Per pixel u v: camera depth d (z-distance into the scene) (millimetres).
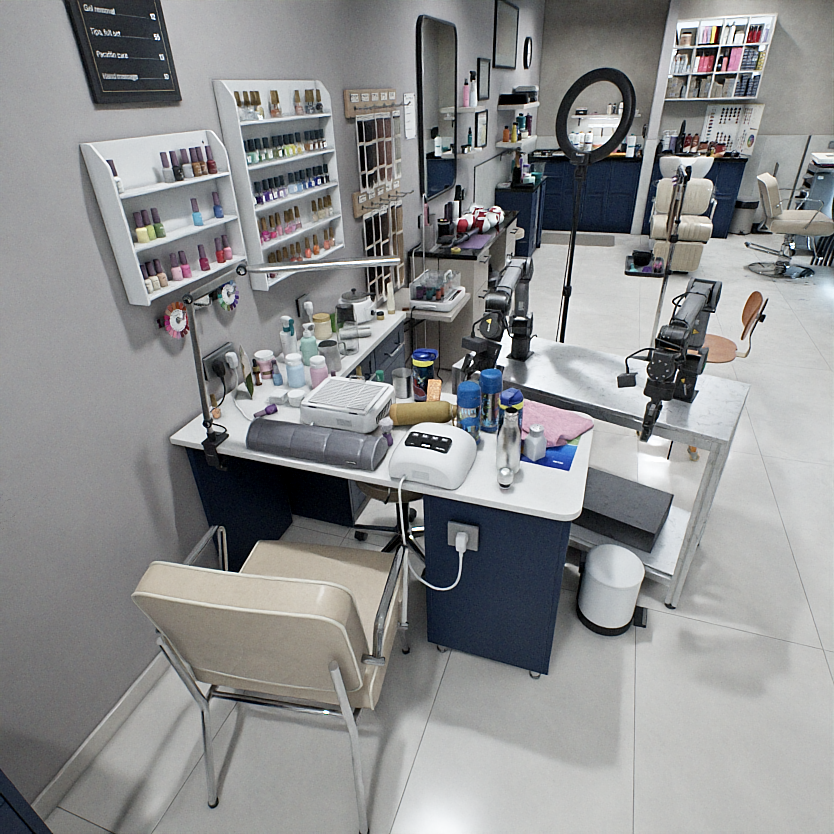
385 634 1414
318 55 2193
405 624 1495
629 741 1614
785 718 1659
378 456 1520
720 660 1831
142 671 1764
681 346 1406
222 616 1072
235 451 1631
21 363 1247
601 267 5773
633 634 1926
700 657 1842
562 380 1975
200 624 1120
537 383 1961
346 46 2387
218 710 1731
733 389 1883
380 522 2462
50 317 1296
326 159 2317
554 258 6122
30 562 1340
